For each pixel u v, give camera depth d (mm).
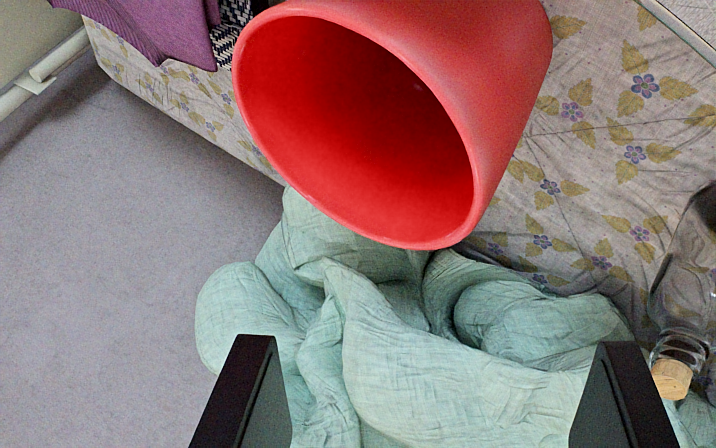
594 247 289
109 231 487
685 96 195
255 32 181
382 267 372
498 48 173
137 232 488
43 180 515
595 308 295
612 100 220
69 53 515
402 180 241
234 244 488
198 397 407
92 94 587
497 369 259
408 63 148
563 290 333
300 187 238
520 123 188
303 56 224
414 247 215
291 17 185
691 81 189
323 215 369
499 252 347
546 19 208
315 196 238
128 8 266
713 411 286
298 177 238
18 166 523
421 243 212
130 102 581
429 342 271
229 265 389
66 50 512
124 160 535
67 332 428
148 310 446
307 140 240
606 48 205
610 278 297
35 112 568
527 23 193
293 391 345
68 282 454
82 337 427
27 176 517
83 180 518
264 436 57
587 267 304
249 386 54
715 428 279
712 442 274
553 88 236
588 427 58
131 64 471
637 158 232
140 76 477
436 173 237
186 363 422
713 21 157
